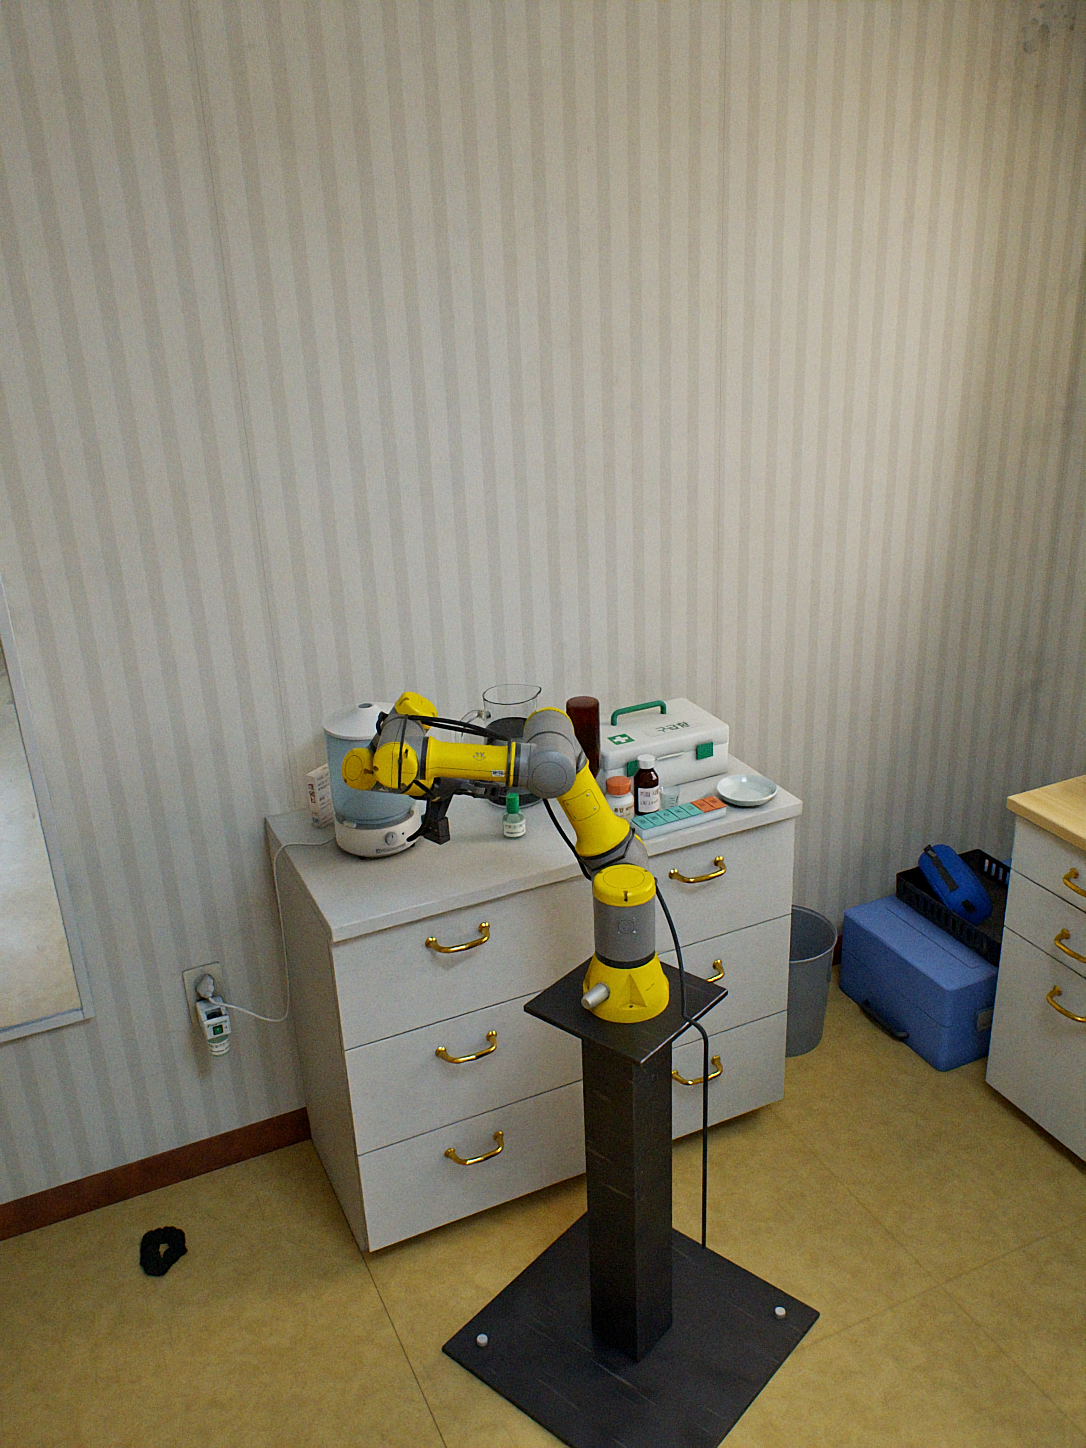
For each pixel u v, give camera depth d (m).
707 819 2.275
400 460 2.248
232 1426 2.053
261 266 2.039
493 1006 2.222
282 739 2.337
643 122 2.224
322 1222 2.451
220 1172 2.588
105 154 1.892
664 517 2.519
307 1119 2.649
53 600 2.081
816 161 2.391
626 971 1.837
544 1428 2.026
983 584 2.945
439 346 2.207
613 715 2.438
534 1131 2.365
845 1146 2.581
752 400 2.512
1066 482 2.898
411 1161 2.264
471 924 2.140
